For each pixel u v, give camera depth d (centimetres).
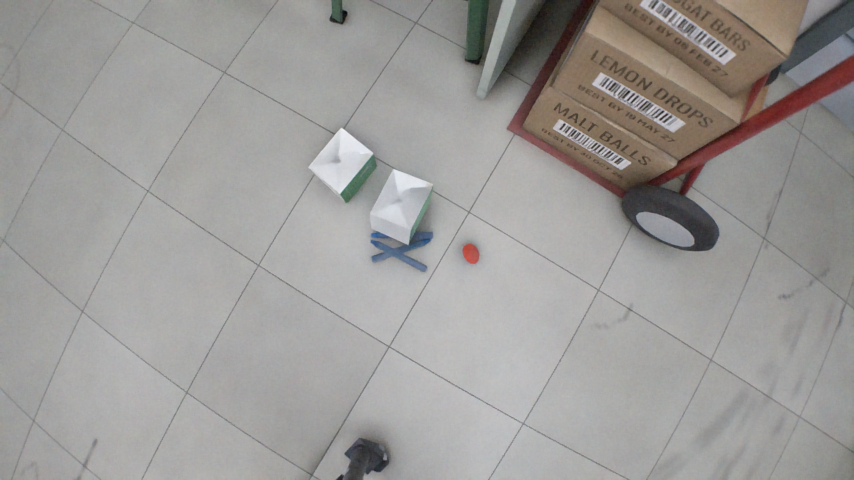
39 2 107.5
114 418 96.4
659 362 100.3
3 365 96.7
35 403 96.0
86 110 104.1
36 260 99.8
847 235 104.6
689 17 55.3
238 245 101.3
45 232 100.6
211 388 97.9
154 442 96.1
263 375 98.5
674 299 101.9
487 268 101.8
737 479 97.5
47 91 104.5
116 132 103.6
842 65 41.9
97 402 96.7
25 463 94.2
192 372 98.1
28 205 101.2
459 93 105.9
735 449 98.3
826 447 98.4
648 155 83.9
